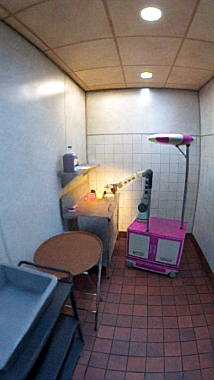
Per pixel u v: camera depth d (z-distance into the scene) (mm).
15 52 909
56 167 1803
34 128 1340
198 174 2571
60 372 730
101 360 972
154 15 751
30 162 1326
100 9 729
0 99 896
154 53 1327
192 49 1121
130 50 1310
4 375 303
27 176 1294
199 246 2377
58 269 947
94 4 675
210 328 1104
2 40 746
